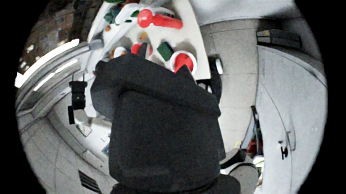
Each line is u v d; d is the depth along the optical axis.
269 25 0.446
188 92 0.062
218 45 0.992
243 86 1.099
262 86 0.762
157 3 0.290
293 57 0.163
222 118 1.593
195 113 0.059
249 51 0.812
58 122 1.173
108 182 1.675
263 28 0.529
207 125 0.062
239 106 1.288
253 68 0.892
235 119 1.451
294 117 0.198
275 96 0.463
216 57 1.098
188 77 0.111
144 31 0.455
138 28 0.457
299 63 0.124
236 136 1.637
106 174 2.100
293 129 0.189
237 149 0.187
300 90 0.150
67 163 0.742
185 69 0.120
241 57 0.916
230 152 0.203
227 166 0.166
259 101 0.880
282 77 0.332
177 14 0.327
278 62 0.350
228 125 1.603
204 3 0.354
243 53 0.873
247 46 0.794
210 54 1.116
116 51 0.567
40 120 0.511
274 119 0.460
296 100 0.189
